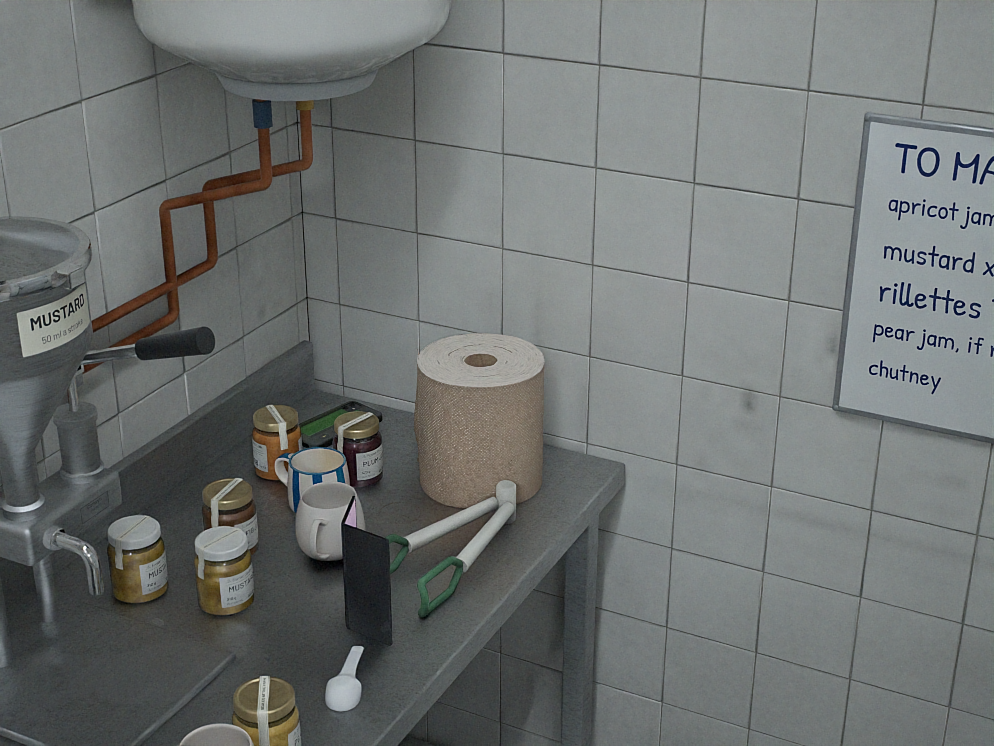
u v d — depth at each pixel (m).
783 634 2.379
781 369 2.204
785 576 2.336
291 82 1.882
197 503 2.248
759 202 2.117
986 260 1.989
